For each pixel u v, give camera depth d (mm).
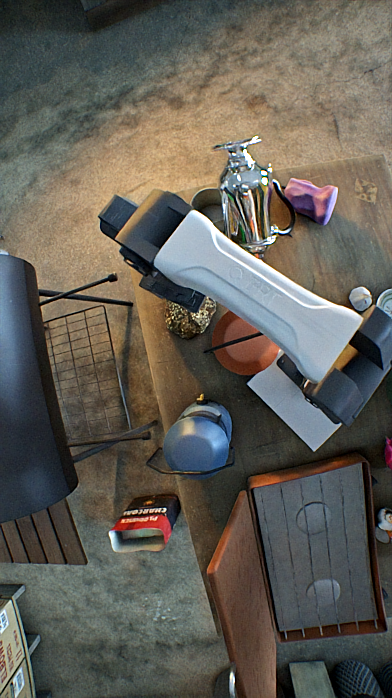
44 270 1623
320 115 1408
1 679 1406
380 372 282
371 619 616
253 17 1453
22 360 729
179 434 506
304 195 618
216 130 1488
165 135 1528
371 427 666
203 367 720
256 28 1451
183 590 1522
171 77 1523
